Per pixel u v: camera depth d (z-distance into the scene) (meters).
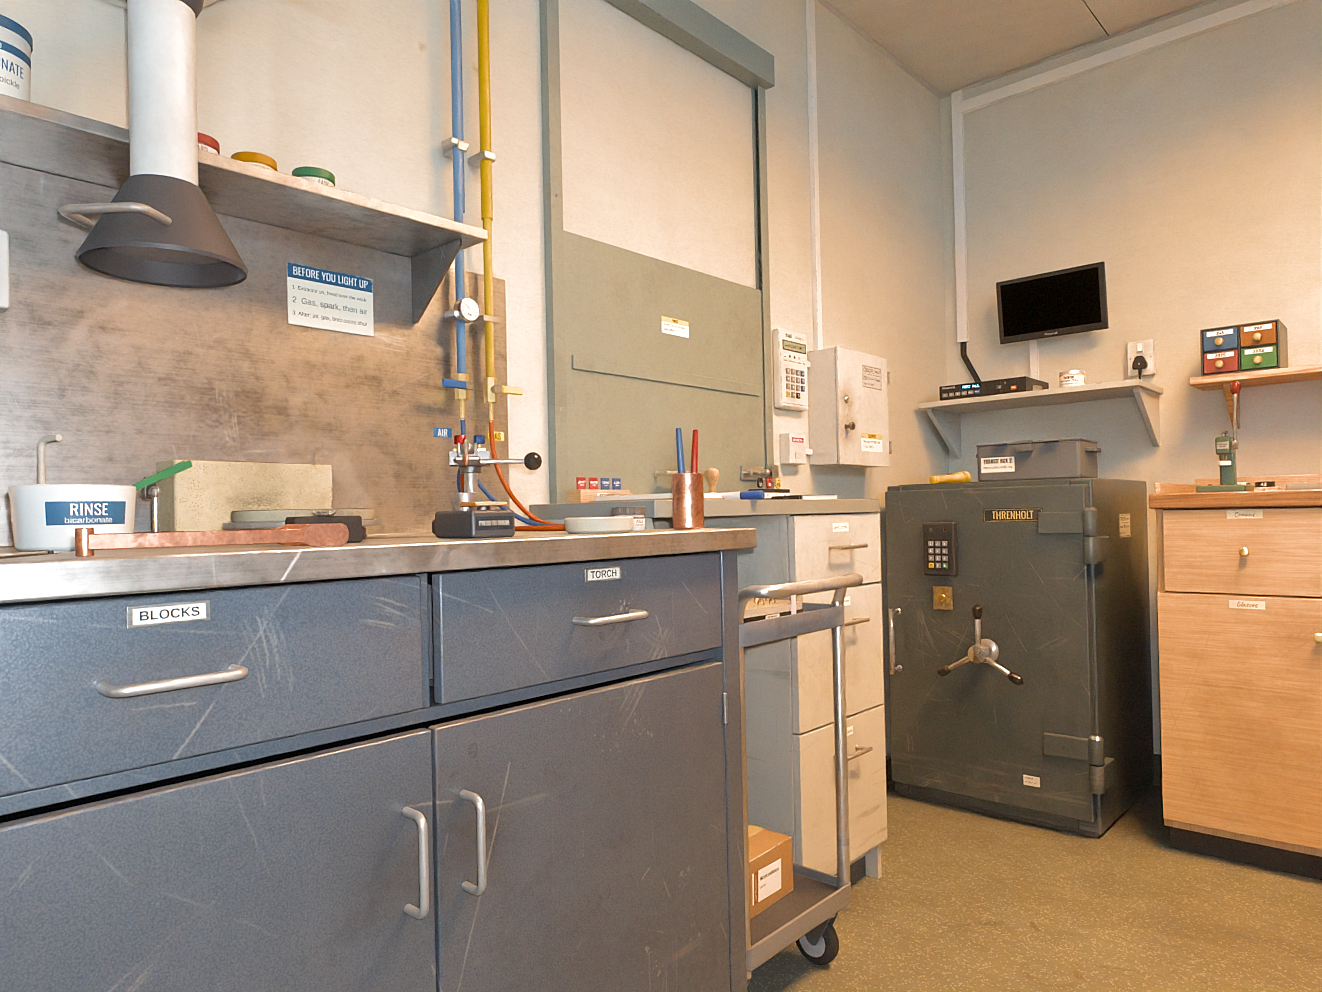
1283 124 2.574
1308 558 2.043
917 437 3.087
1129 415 2.861
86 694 0.678
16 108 0.980
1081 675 2.350
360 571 0.820
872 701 2.097
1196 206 2.726
